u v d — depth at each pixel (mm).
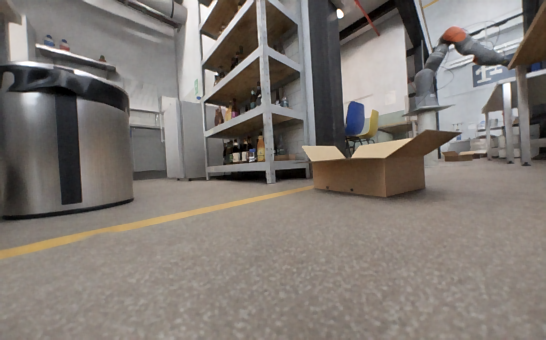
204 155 1919
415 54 4680
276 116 1325
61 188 490
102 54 2964
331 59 1156
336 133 1163
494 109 2582
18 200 469
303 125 1341
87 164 536
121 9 3159
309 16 1251
